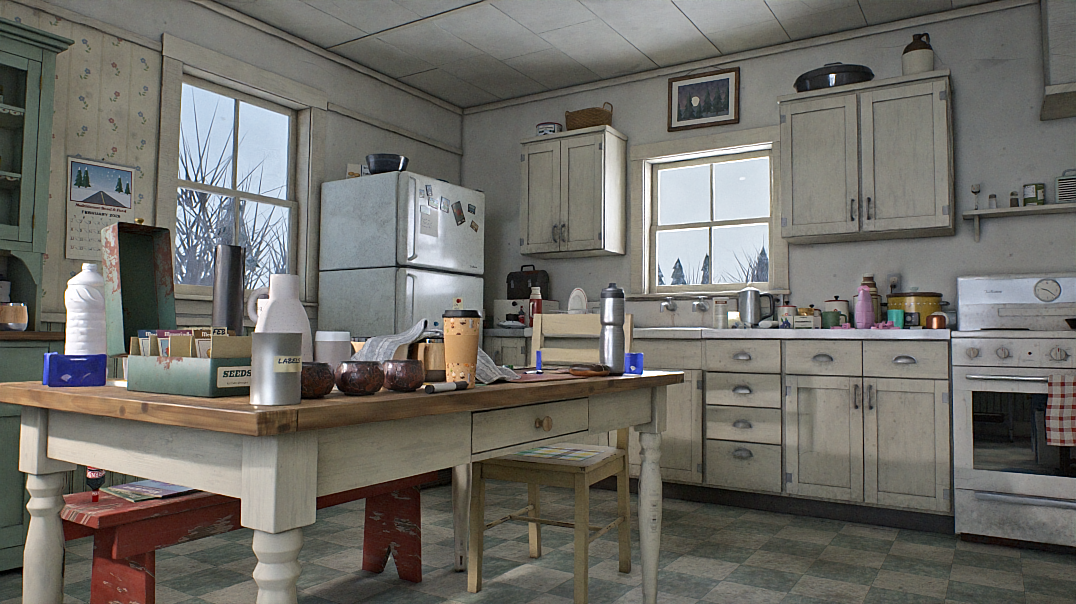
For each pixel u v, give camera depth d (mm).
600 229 4420
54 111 3079
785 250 4114
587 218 4482
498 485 4193
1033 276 3419
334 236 4167
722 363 3685
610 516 3485
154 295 1463
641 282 4586
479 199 4436
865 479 3297
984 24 3649
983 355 3026
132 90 3365
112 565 1778
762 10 3770
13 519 2509
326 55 4335
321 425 1081
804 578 2592
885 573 2651
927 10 3734
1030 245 3499
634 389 2133
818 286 4024
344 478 1185
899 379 3243
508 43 4235
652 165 4725
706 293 4309
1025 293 3431
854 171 3652
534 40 4189
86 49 3193
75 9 3157
